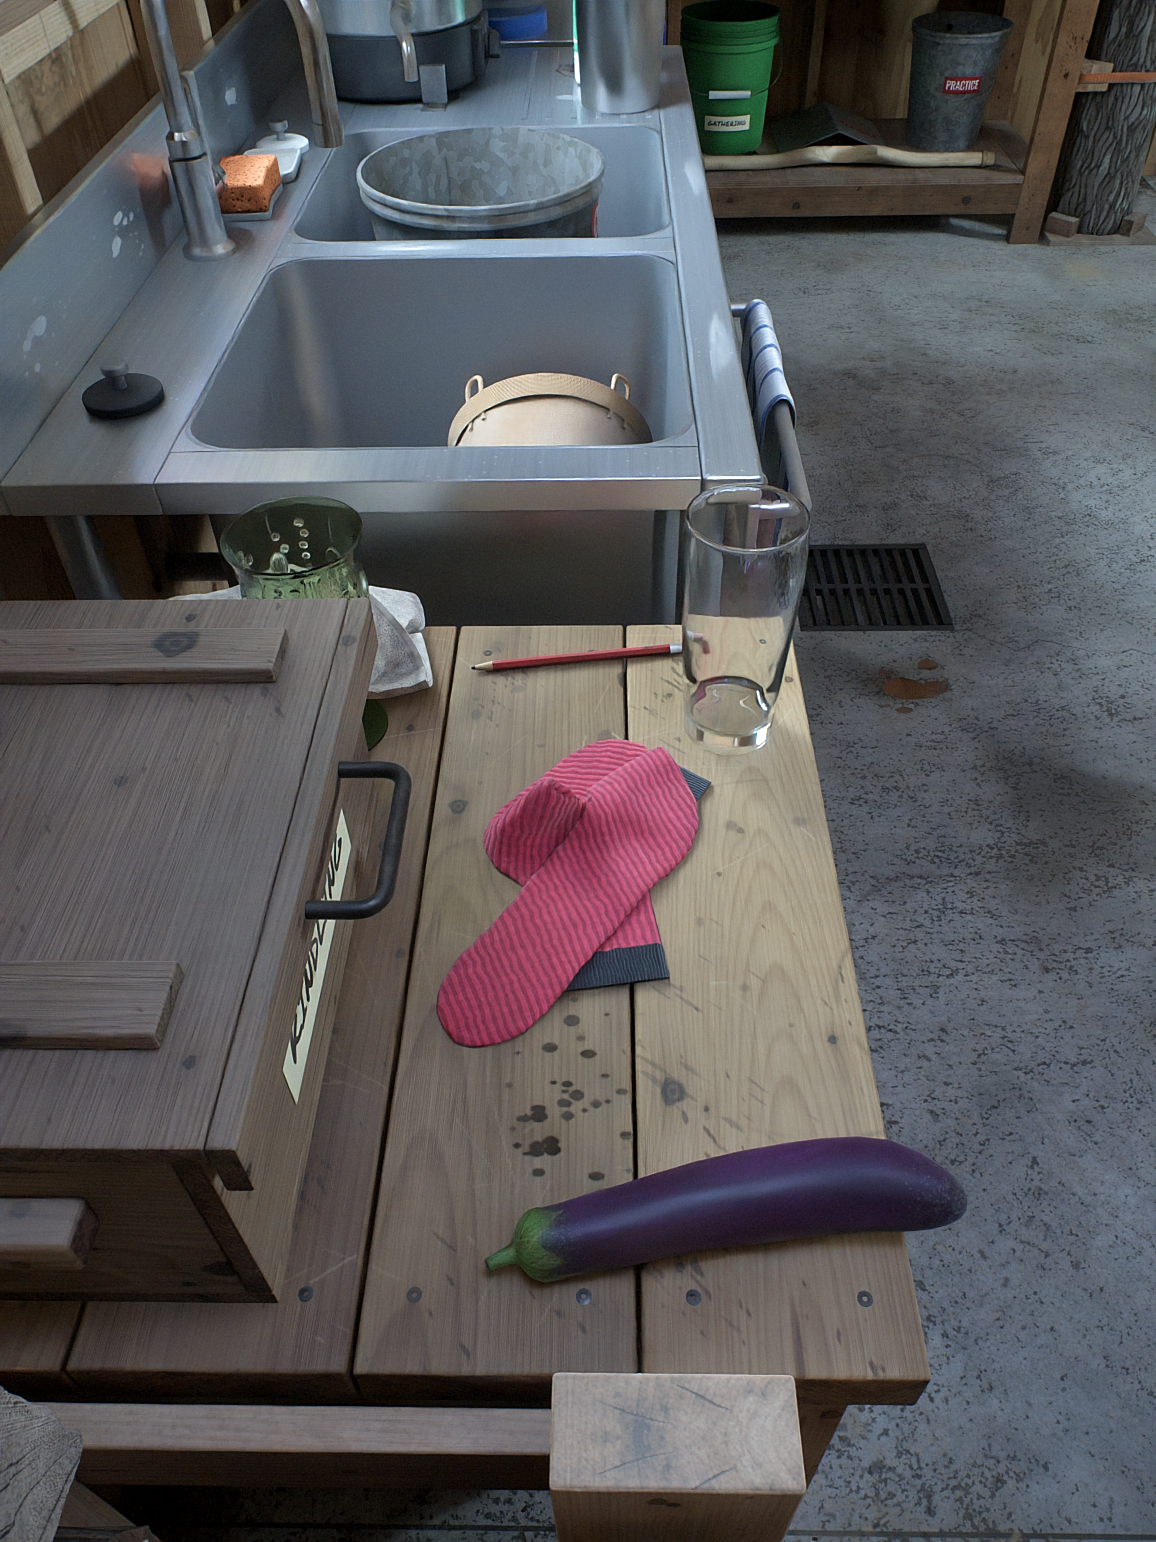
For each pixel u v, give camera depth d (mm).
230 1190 437
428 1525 1163
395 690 806
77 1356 517
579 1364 511
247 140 1539
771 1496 391
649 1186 530
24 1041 440
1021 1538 1145
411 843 735
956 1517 1159
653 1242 519
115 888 502
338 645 622
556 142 1441
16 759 562
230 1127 420
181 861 513
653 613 1057
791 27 3754
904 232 3644
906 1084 1506
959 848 1796
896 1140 1450
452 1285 536
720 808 751
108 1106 427
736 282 3389
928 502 2511
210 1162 440
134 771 555
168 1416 513
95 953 477
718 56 3406
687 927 682
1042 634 2173
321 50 947
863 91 3883
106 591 1006
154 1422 512
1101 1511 1160
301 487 908
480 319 1279
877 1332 518
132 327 1118
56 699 594
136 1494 1186
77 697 595
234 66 1493
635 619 1058
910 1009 1588
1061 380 2905
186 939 482
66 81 1264
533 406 1199
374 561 1017
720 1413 405
